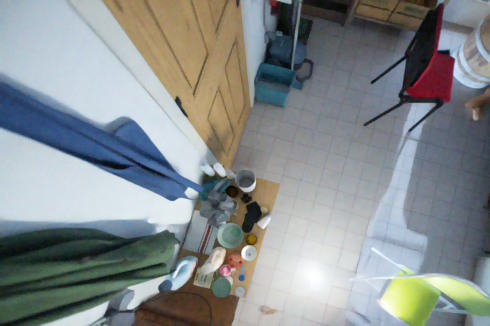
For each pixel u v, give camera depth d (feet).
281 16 5.766
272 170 5.973
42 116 0.981
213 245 3.817
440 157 6.027
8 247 1.075
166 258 2.121
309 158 6.011
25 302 0.947
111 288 1.440
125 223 2.078
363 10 5.868
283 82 5.943
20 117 0.917
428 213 5.866
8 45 0.920
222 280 3.427
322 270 5.702
